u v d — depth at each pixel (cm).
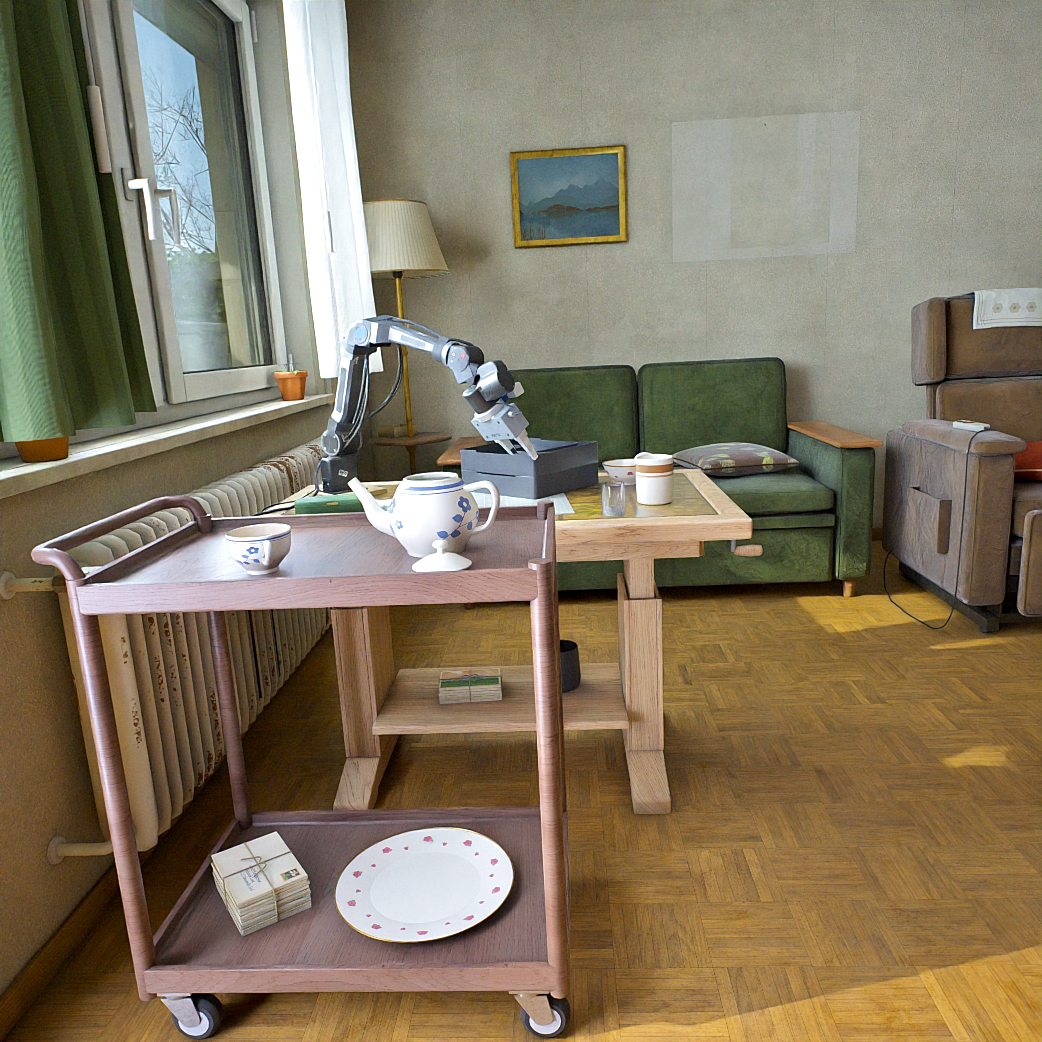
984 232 361.8
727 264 369.6
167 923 130.8
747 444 330.9
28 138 103.0
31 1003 135.1
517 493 189.7
